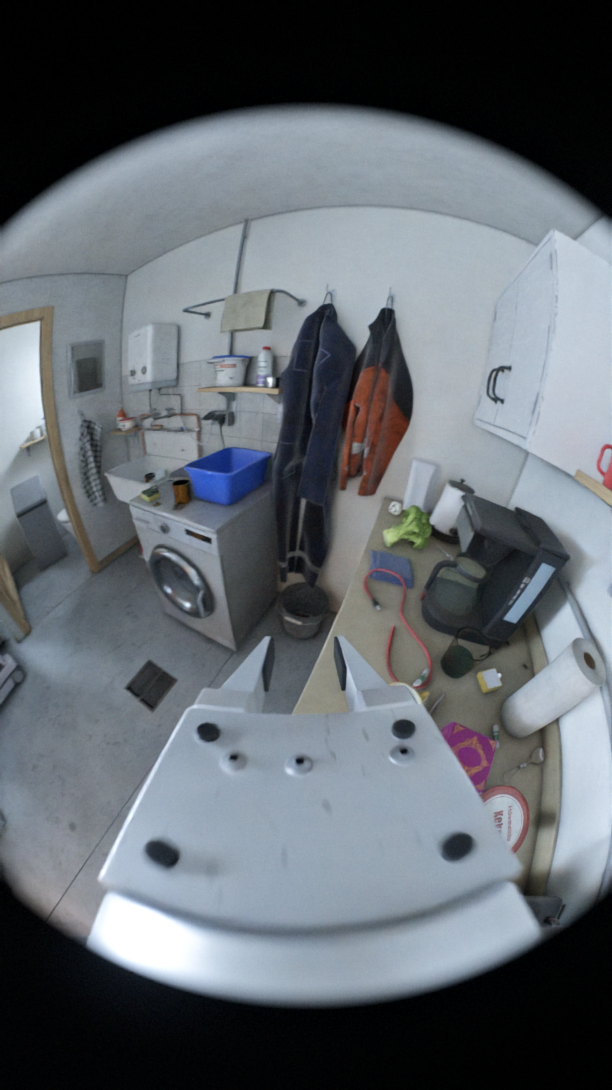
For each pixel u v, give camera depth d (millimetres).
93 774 665
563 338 212
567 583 460
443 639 573
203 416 1322
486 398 691
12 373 812
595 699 242
